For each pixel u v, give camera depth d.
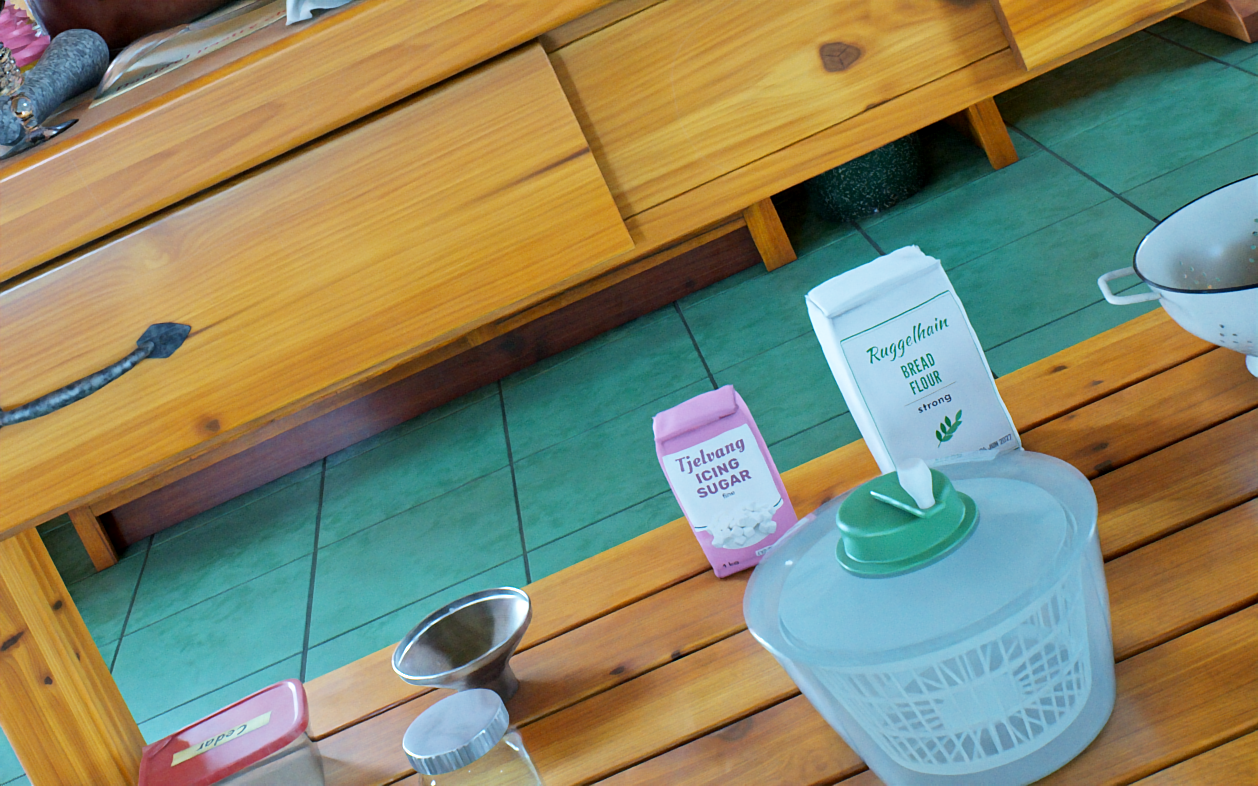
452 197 1.073
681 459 1.747
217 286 1.080
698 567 1.811
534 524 2.617
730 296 3.108
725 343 2.927
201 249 1.077
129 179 1.034
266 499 3.177
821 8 1.078
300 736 1.846
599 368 3.064
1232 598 1.405
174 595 2.958
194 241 1.076
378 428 3.236
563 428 2.895
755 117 1.087
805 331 2.832
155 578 3.062
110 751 1.877
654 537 1.909
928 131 3.450
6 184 1.035
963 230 2.931
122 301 1.081
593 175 1.071
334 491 3.073
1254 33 3.134
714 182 1.092
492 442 2.969
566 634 1.802
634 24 1.080
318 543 2.898
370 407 3.231
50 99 1.141
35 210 1.037
